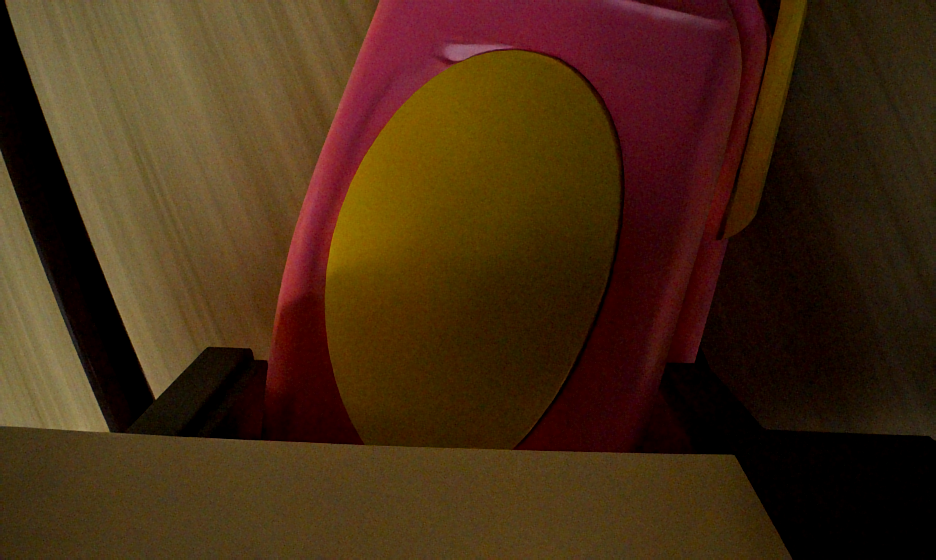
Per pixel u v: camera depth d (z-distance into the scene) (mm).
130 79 170
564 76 102
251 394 118
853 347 140
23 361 183
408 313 101
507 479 52
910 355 138
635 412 99
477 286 100
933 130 134
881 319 139
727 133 104
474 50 106
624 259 98
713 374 123
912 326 137
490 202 101
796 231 141
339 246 104
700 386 118
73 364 179
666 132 100
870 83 136
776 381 144
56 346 180
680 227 99
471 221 101
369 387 104
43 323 180
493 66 104
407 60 107
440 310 101
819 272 141
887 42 135
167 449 54
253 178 165
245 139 165
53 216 182
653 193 99
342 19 158
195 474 50
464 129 103
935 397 137
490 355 99
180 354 172
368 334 103
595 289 97
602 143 100
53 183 185
